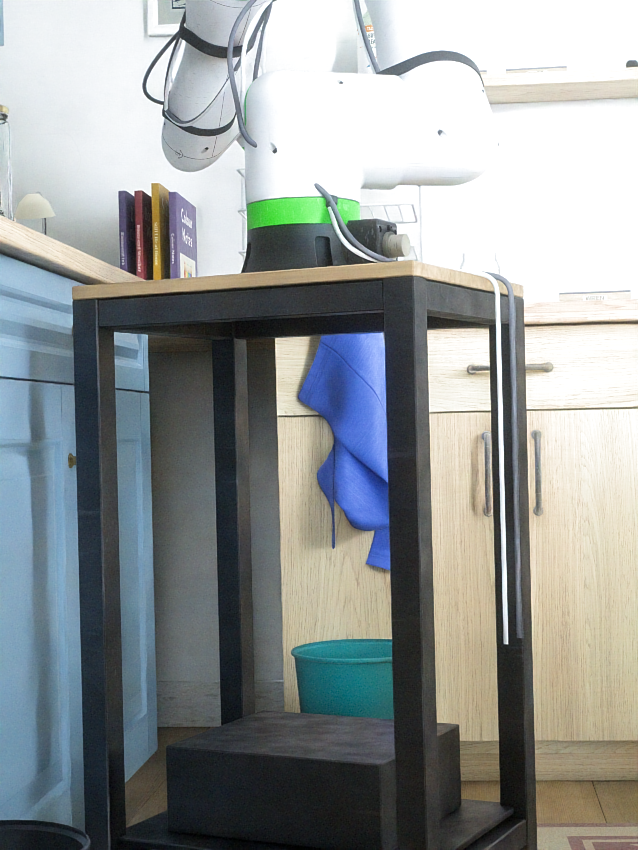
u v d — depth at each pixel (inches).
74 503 79.78
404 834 61.52
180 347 118.35
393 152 69.84
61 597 77.48
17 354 70.31
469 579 101.27
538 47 122.68
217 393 79.50
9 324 69.55
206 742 69.76
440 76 71.77
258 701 124.43
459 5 123.31
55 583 76.20
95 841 68.32
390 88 70.00
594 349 100.43
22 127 126.97
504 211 122.97
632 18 121.93
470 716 101.27
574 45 122.39
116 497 69.06
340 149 68.93
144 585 96.50
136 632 93.96
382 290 61.81
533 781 72.98
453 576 101.38
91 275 80.67
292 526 102.46
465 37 123.27
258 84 69.47
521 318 72.92
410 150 70.28
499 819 70.62
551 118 122.58
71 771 77.89
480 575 101.20
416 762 61.25
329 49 124.38
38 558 73.05
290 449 102.46
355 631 102.04
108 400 68.66
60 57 126.64
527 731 72.36
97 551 68.11
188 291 65.89
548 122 122.60
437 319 73.98
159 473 125.84
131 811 97.63
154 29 125.00
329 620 102.21
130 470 93.39
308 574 102.35
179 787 68.91
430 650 61.82
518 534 68.51
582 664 100.53
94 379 68.10
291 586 102.47
